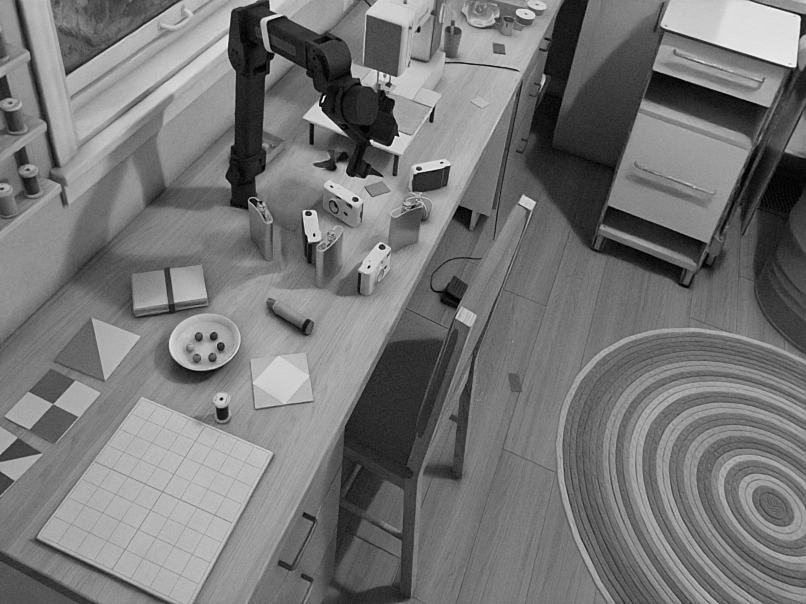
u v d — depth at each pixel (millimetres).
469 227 3073
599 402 2506
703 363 2689
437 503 2167
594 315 2806
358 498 2147
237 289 1582
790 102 2715
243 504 1228
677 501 2269
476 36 2565
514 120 2525
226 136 1971
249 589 1142
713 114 2683
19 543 1153
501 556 2078
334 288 1619
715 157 2635
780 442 2479
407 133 1940
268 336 1499
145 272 1552
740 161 2604
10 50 1187
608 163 3531
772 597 2092
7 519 1177
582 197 3336
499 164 2853
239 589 1140
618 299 2885
